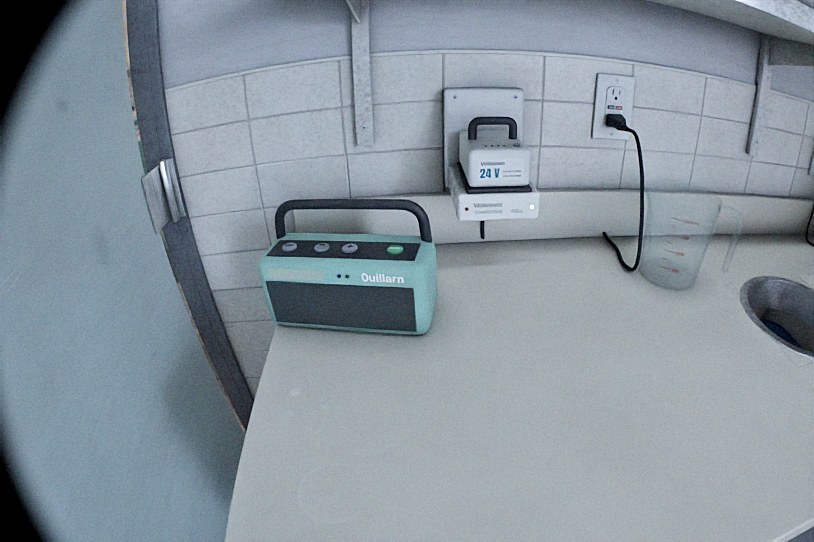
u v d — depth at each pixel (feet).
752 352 1.709
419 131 2.169
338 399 1.511
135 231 1.715
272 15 1.700
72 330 1.173
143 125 1.801
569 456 1.322
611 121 2.171
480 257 2.361
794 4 1.022
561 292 2.096
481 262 2.318
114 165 1.487
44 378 0.959
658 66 2.087
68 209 1.161
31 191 0.917
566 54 2.019
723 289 2.136
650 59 2.077
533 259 2.352
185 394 2.113
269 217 2.297
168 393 1.916
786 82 2.182
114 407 1.392
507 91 2.018
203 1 1.559
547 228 2.512
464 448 1.354
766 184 2.603
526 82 2.090
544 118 2.213
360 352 1.725
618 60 2.056
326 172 2.213
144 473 1.505
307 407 1.469
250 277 2.485
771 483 1.142
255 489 1.161
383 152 2.207
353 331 1.833
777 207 2.642
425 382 1.599
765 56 2.020
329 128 2.084
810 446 1.239
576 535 1.083
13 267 0.837
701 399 1.500
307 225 2.292
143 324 1.754
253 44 1.764
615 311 1.972
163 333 1.956
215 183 2.123
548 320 1.915
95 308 1.350
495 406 1.507
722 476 1.201
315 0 1.703
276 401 1.481
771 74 2.091
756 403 1.456
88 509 1.018
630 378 1.612
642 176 2.016
